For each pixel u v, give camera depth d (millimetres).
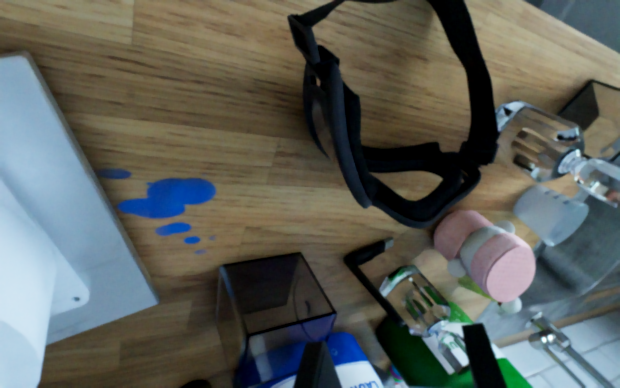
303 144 274
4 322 152
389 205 256
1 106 170
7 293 162
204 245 290
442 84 298
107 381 334
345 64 250
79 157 199
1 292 159
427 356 445
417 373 446
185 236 276
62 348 289
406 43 261
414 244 424
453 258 387
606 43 1308
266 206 294
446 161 280
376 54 255
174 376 374
